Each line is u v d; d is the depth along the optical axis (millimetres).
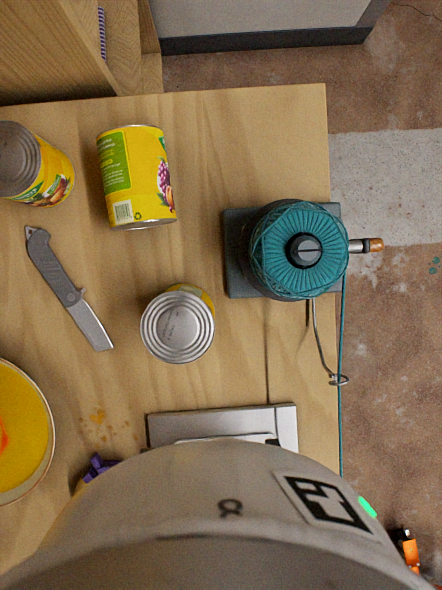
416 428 1328
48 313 523
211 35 1115
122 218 441
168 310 421
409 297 1286
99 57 450
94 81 487
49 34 376
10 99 520
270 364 530
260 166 506
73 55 420
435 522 1360
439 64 1217
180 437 527
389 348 1302
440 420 1325
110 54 835
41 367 530
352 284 1282
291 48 1213
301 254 365
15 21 350
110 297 521
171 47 1165
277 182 508
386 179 1251
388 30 1208
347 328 1296
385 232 1267
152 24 996
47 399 534
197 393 533
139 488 75
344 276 412
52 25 362
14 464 504
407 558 1270
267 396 534
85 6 487
